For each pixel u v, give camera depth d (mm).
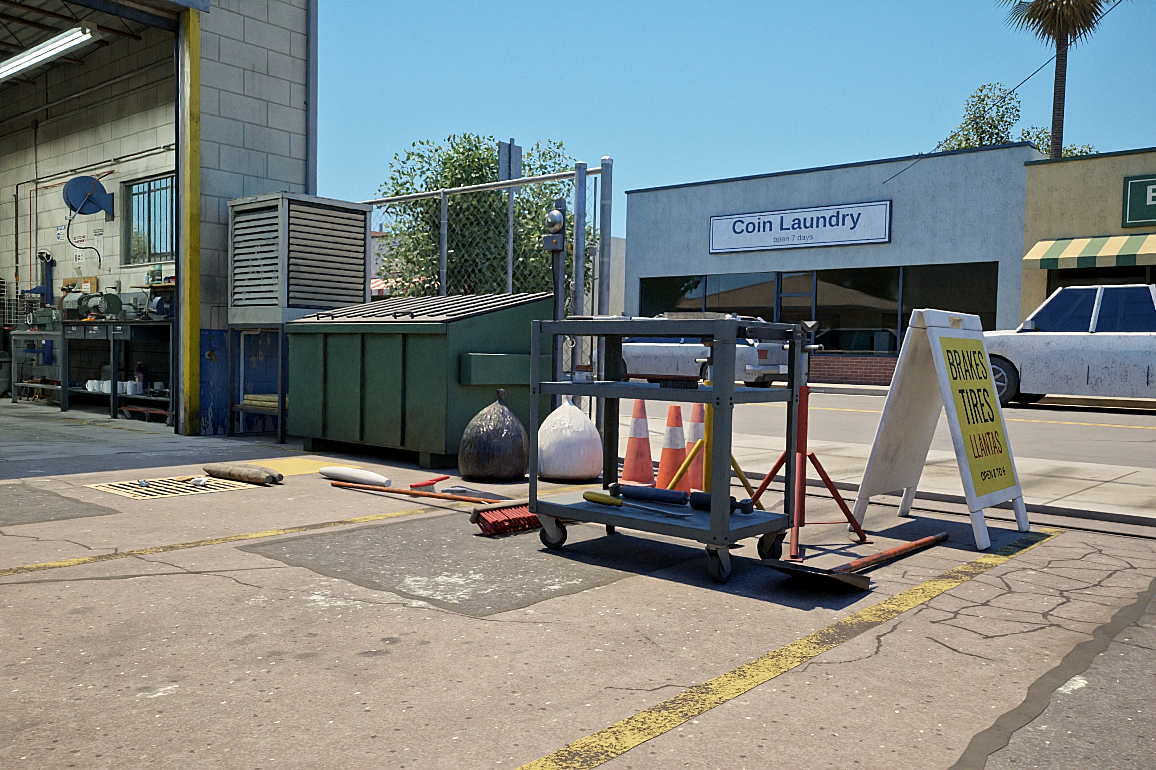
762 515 3114
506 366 5541
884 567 3146
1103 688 2027
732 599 2685
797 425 3450
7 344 12136
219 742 1648
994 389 3946
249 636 2249
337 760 1585
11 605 2479
